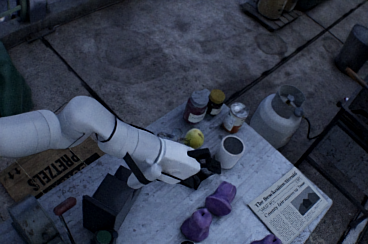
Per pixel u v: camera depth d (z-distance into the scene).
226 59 3.005
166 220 1.204
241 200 1.320
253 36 3.308
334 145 2.114
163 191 1.269
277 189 1.376
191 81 2.748
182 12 3.272
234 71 2.937
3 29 2.448
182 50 2.941
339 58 3.322
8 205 1.823
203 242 1.185
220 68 2.917
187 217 1.229
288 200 1.356
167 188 1.280
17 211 0.921
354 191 2.476
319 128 2.781
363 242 2.215
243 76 2.926
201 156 0.771
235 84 2.845
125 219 1.170
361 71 3.461
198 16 3.292
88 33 2.811
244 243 1.215
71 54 2.629
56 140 0.585
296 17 3.633
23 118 0.537
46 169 1.989
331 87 3.147
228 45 3.129
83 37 2.770
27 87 2.011
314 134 2.726
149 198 1.239
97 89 2.485
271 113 2.272
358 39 3.021
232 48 3.116
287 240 1.248
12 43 2.528
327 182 2.468
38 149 0.558
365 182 2.060
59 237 0.961
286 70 3.120
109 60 2.681
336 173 2.540
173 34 3.042
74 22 2.856
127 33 2.915
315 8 4.020
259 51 3.188
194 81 2.755
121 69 2.653
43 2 2.503
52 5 2.734
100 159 1.285
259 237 1.242
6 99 1.808
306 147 2.623
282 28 3.529
